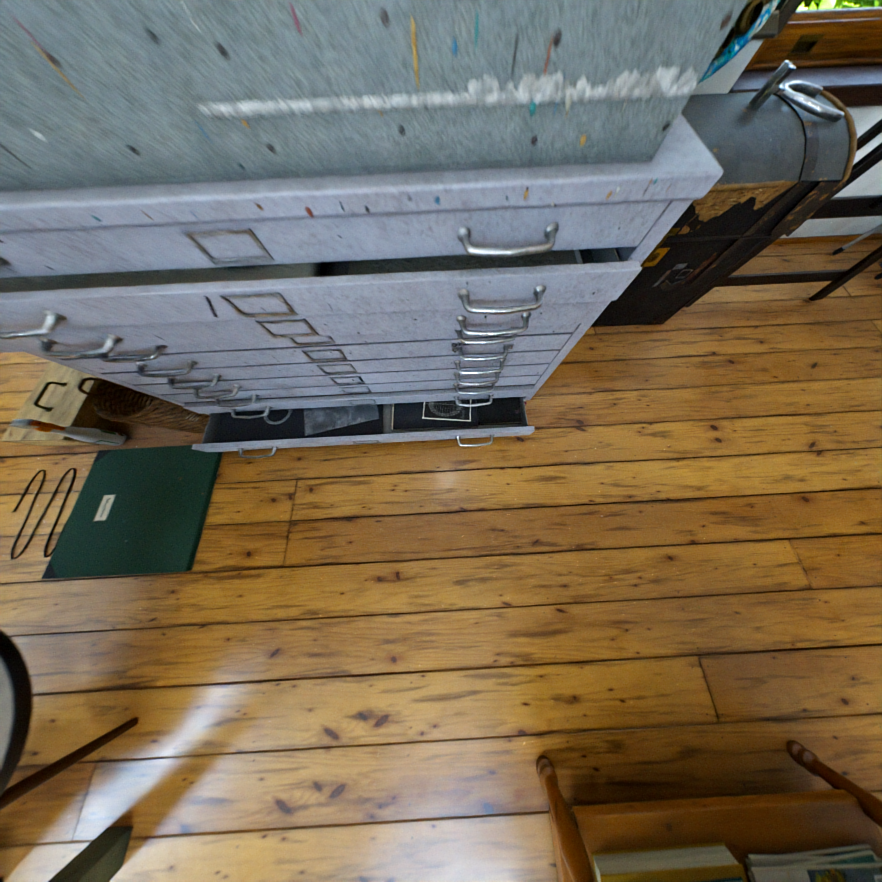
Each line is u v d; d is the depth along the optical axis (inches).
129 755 24.51
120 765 24.27
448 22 6.61
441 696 25.73
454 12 6.48
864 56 30.73
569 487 32.83
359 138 8.63
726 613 27.87
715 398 36.99
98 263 11.65
